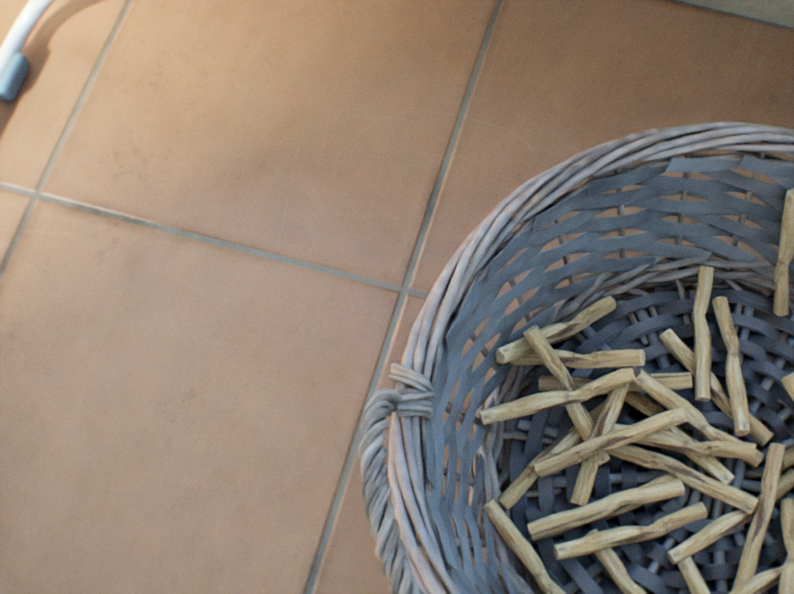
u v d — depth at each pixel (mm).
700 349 704
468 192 796
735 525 667
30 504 704
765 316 743
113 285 767
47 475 712
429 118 820
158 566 690
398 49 845
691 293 745
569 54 843
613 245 711
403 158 807
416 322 608
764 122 820
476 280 632
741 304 742
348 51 844
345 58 841
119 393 736
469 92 829
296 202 793
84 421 728
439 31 851
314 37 849
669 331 718
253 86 832
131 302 762
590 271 725
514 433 707
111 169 804
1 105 827
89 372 741
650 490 664
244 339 752
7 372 741
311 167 804
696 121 820
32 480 711
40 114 823
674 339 716
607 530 660
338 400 735
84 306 761
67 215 789
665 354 720
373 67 838
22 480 711
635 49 845
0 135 816
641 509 689
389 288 767
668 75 836
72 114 823
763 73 837
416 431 582
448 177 801
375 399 564
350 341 751
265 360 746
